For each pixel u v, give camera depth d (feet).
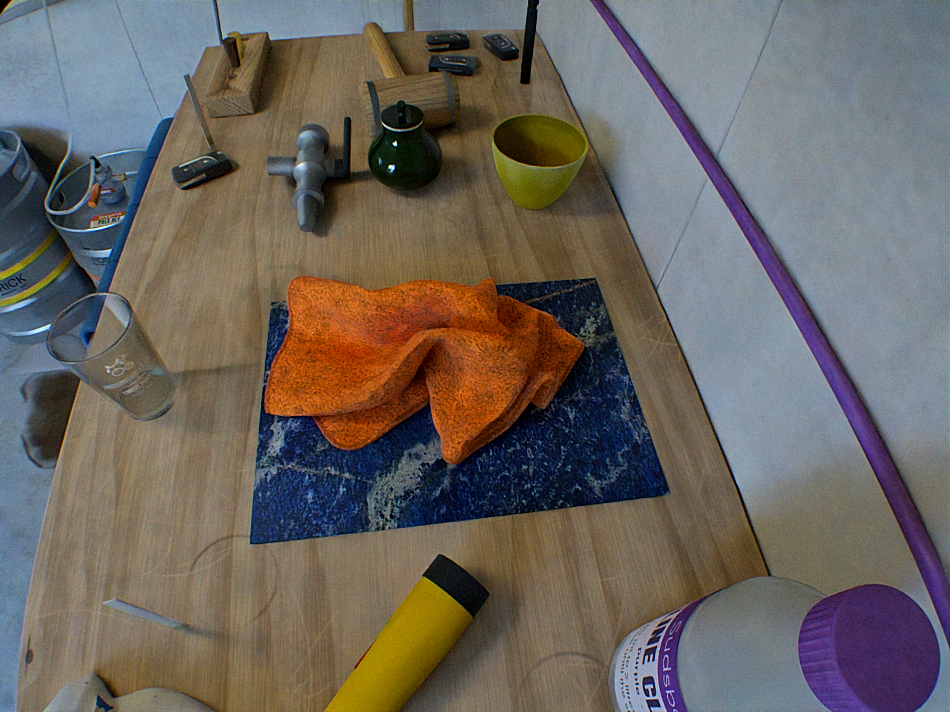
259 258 1.699
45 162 4.720
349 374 1.382
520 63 2.497
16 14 3.306
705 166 1.263
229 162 1.915
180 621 1.100
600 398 1.457
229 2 3.910
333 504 1.259
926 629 0.498
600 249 1.792
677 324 1.601
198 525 1.220
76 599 1.103
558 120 1.815
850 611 0.509
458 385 1.361
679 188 1.498
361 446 1.336
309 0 4.022
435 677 1.074
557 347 1.473
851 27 0.801
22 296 4.429
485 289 1.327
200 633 1.090
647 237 1.744
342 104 2.226
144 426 1.352
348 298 1.370
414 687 0.992
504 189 1.943
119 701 0.977
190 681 1.036
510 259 1.745
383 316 1.362
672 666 0.746
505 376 1.277
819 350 0.954
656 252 1.691
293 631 1.107
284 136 2.081
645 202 1.730
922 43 0.666
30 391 4.628
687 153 1.428
